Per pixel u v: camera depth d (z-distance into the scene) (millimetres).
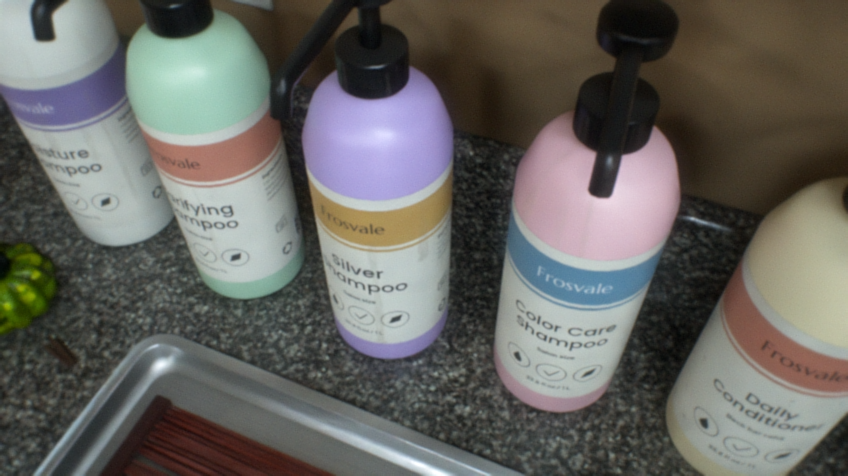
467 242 582
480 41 466
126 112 514
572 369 448
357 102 373
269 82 451
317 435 484
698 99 432
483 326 540
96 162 520
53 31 335
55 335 540
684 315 539
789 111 414
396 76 363
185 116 416
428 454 461
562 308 401
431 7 462
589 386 470
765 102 416
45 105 476
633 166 345
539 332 428
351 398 505
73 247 592
